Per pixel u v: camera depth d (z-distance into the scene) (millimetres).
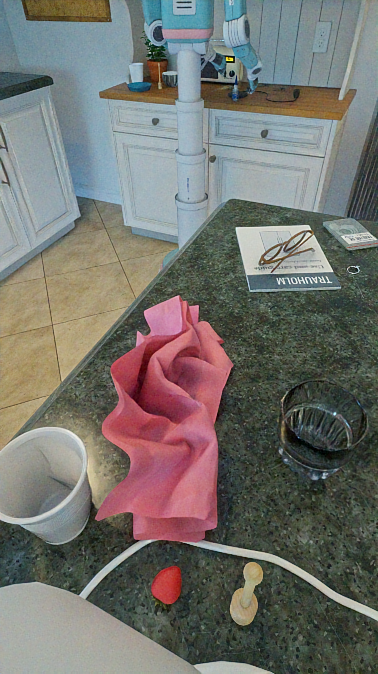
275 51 1903
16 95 1867
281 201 1938
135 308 591
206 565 332
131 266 2305
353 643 292
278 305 589
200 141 1608
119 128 2059
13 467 321
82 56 2339
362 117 1939
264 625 301
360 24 1594
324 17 1745
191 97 1486
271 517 360
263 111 1684
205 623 302
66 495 375
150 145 2043
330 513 361
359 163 1988
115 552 341
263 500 371
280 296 606
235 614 286
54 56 2414
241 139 1824
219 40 1907
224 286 628
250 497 374
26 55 2490
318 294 608
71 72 2435
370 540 344
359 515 360
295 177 1832
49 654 64
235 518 360
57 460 339
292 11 1779
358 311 575
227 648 291
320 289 614
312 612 306
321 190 1820
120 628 80
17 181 2043
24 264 2344
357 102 1907
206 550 340
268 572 327
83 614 79
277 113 1666
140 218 2397
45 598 79
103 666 65
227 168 1945
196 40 1346
